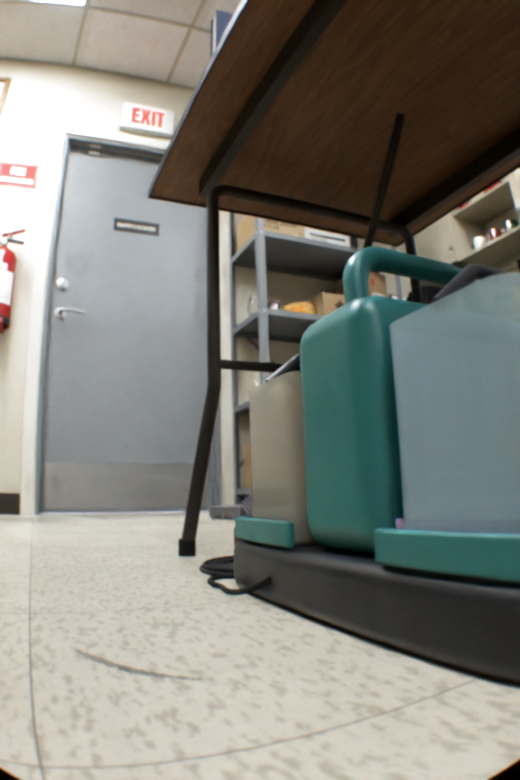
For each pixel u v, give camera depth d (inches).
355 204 46.82
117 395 101.20
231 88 31.68
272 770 6.62
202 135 36.51
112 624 15.99
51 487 92.16
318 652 12.85
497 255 116.14
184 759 7.00
